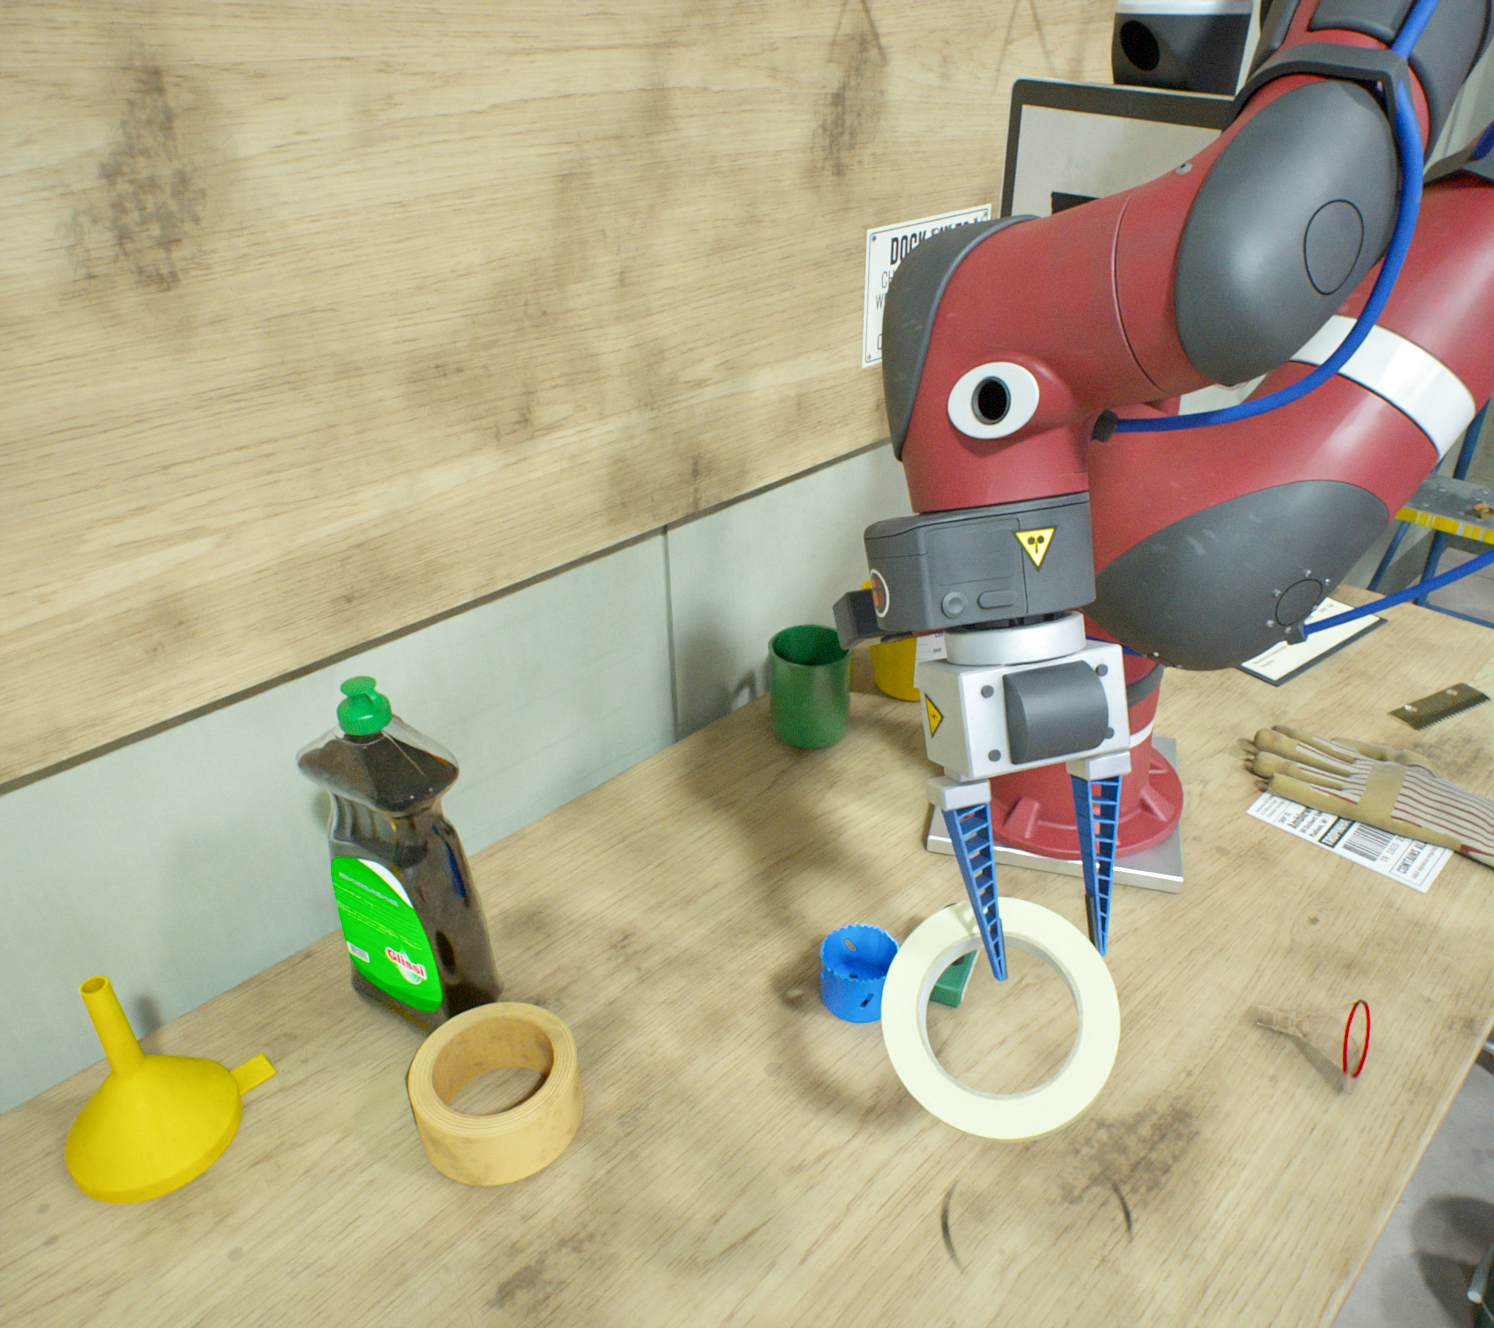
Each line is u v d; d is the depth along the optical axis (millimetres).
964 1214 678
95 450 652
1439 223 612
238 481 718
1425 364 603
